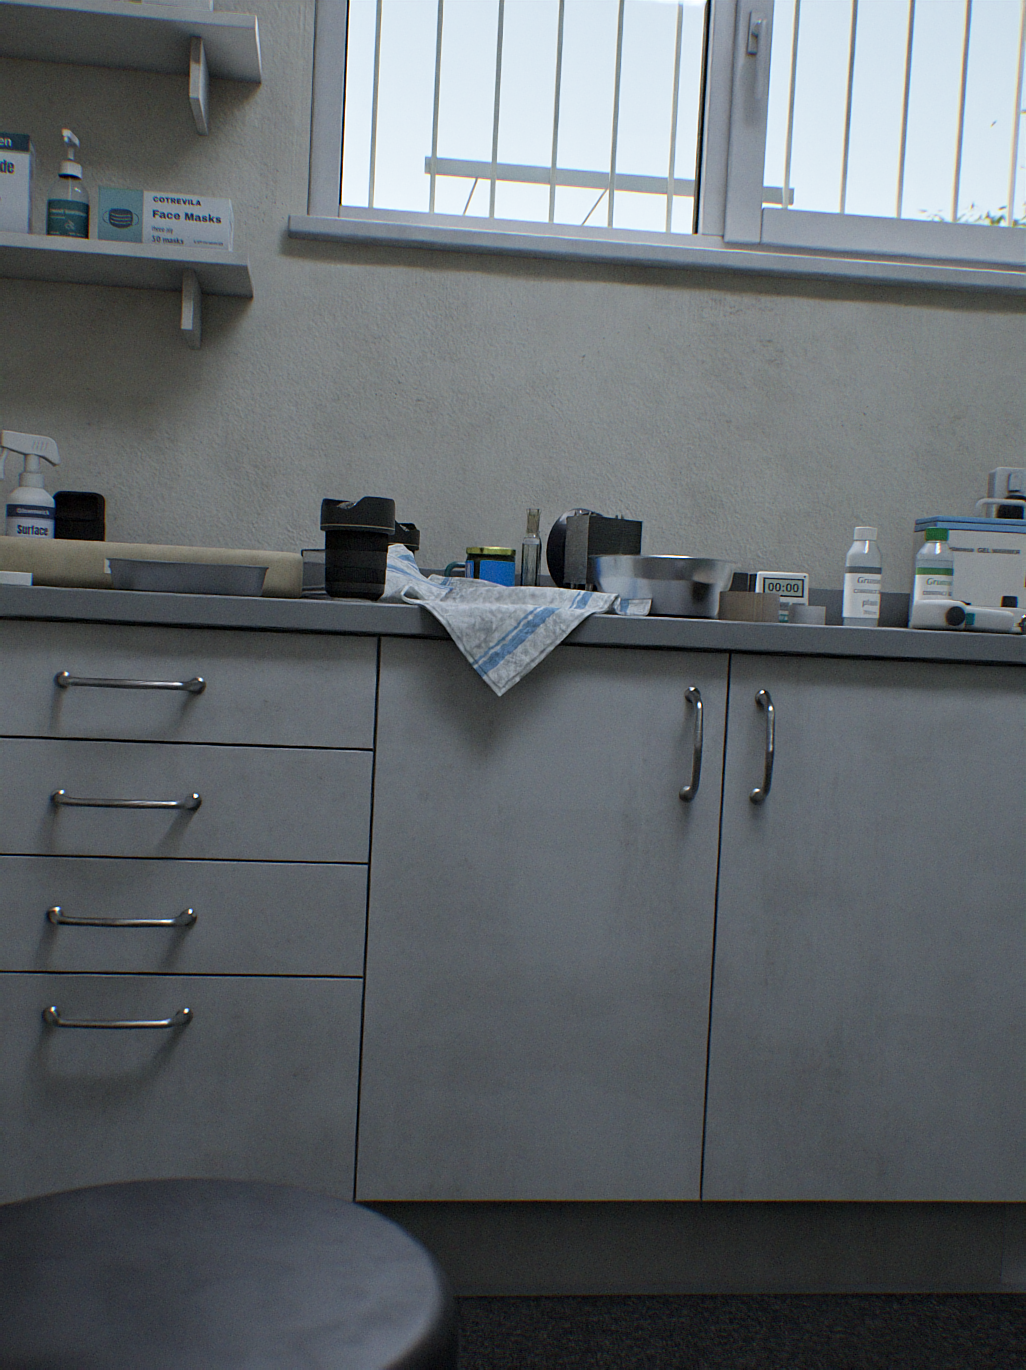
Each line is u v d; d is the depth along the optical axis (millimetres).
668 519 2468
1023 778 1921
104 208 2154
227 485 2375
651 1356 1794
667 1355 1798
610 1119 1876
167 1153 1808
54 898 1775
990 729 1912
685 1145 1890
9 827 1765
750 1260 1977
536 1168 1867
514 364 2423
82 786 1773
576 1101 1869
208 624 1760
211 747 1789
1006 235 2560
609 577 1939
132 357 2346
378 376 2396
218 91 2342
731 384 2469
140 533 2362
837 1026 1907
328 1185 1835
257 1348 771
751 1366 1782
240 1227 919
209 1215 936
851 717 1888
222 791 1794
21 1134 1785
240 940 1806
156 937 1793
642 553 2465
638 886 1865
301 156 2363
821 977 1901
